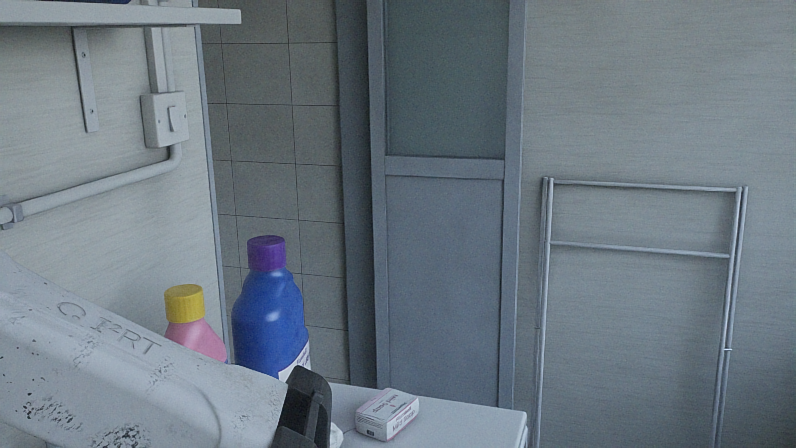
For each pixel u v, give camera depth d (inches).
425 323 89.73
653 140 78.56
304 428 12.93
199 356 13.46
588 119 80.14
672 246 81.02
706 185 78.10
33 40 36.25
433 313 89.02
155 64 44.71
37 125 36.86
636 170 80.00
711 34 73.95
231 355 105.59
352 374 97.98
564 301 86.88
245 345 39.60
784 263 77.76
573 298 86.41
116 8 29.60
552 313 87.79
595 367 87.94
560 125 81.29
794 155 74.58
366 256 92.28
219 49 92.44
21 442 37.38
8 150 35.25
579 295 86.07
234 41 91.44
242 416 12.33
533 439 89.62
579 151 81.41
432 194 84.72
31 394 11.92
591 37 77.69
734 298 78.85
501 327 86.54
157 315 47.69
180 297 34.72
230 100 93.97
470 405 44.27
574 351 88.24
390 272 89.20
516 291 85.66
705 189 77.20
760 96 74.08
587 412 89.92
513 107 78.85
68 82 38.68
